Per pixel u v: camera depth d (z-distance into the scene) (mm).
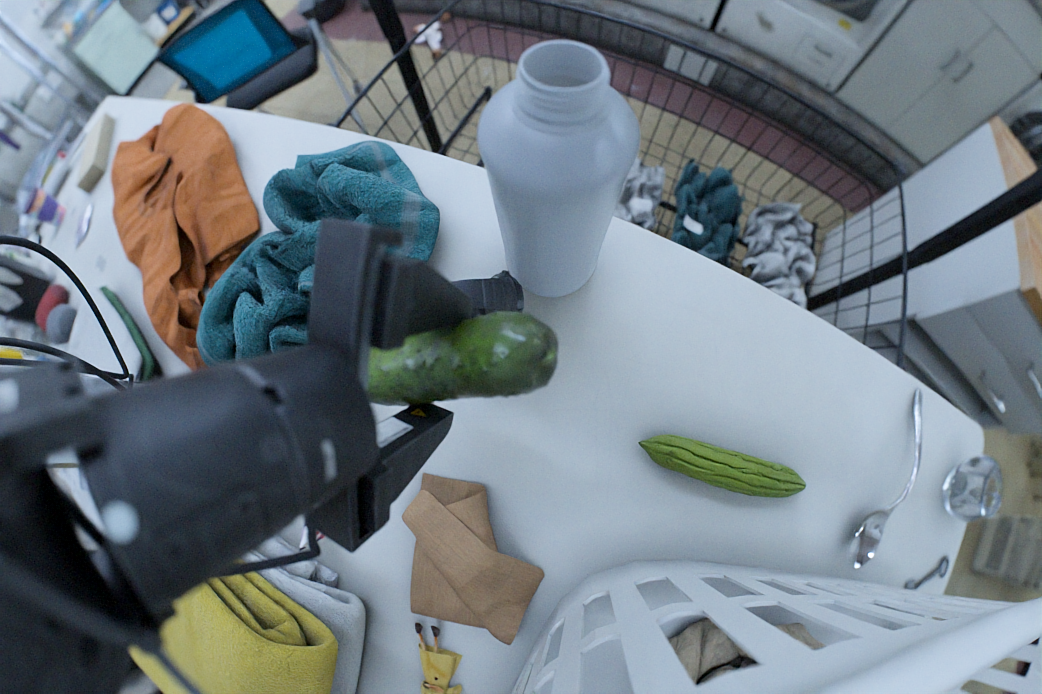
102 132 377
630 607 188
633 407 320
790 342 335
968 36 517
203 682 129
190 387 64
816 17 926
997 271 405
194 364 290
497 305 266
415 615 275
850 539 278
